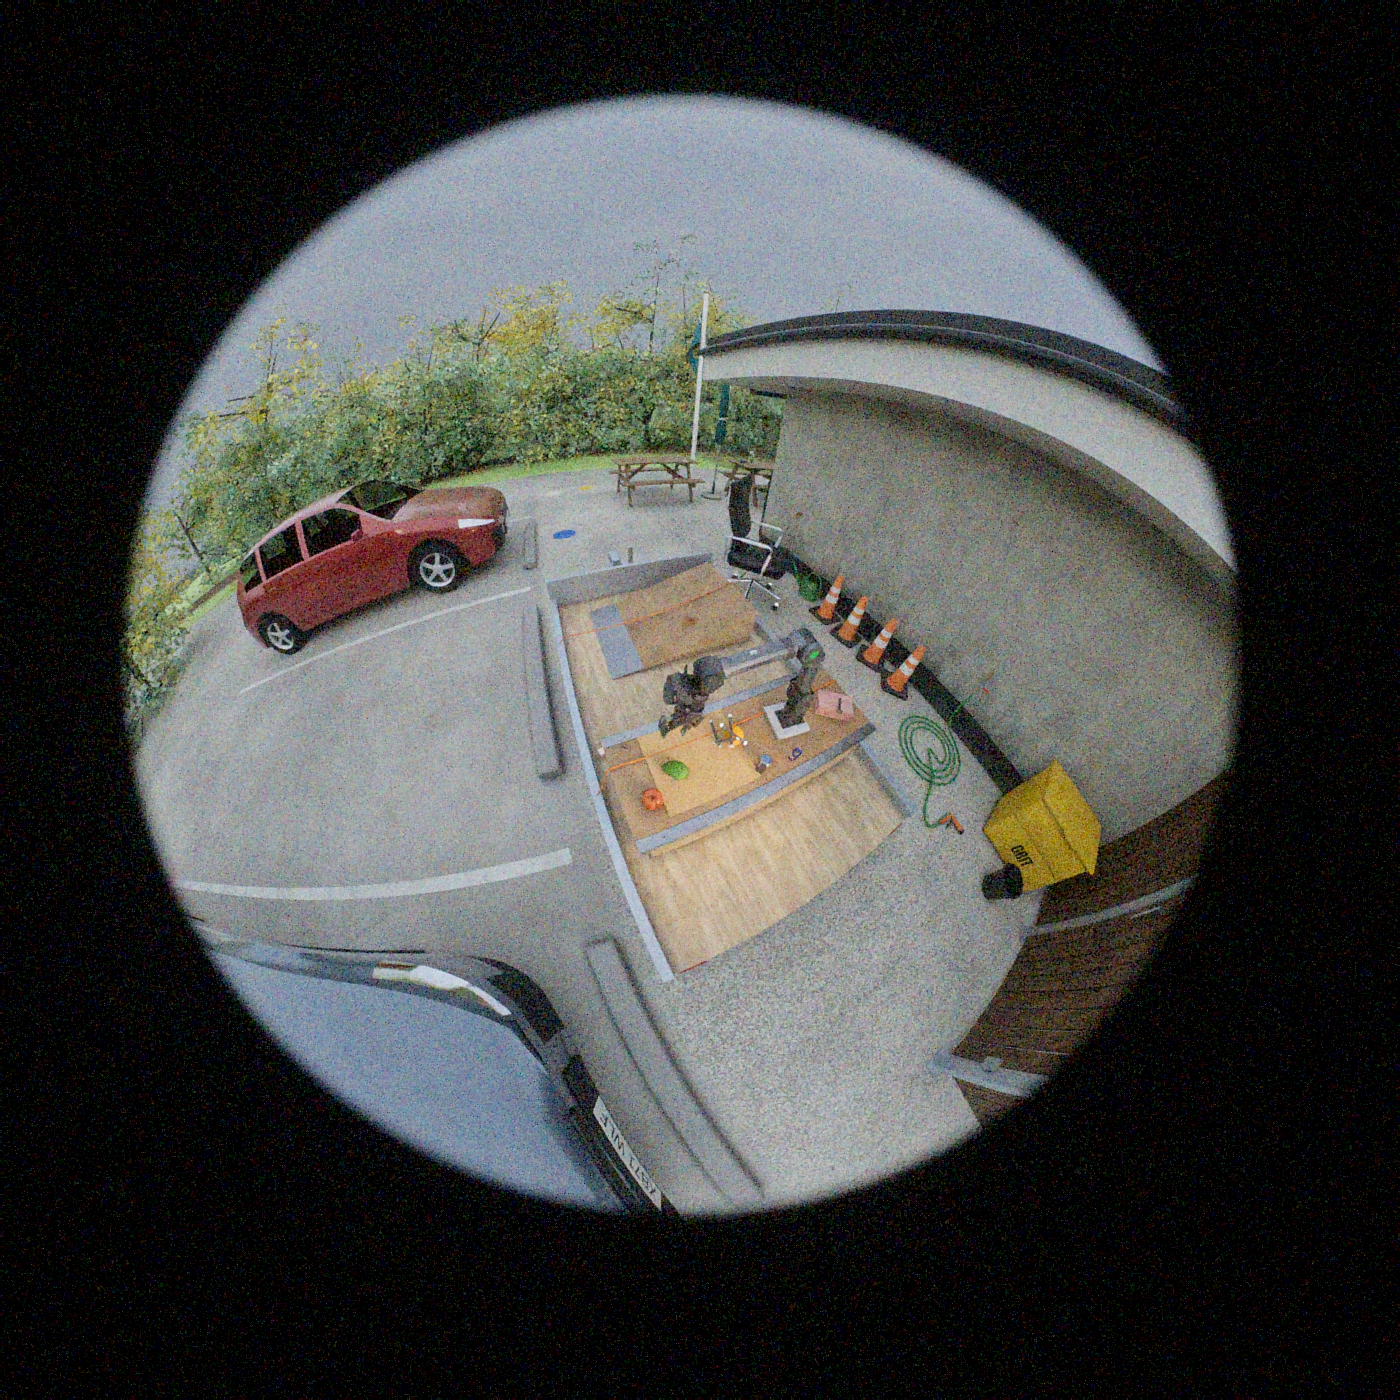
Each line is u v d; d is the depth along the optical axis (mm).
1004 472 1013
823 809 1036
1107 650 656
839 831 967
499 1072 213
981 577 1412
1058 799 788
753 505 5271
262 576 1223
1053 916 533
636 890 778
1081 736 829
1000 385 582
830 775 1144
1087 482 545
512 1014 383
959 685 1741
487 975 483
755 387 2813
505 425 8644
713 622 1588
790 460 2732
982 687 1514
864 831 958
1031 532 990
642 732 982
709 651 1644
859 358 1173
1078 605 806
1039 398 449
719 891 822
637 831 751
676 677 705
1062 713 968
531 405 7039
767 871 871
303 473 4779
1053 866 681
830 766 1140
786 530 3178
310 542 1652
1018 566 1139
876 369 1125
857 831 961
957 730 1790
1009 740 1359
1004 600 1289
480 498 2813
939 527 1602
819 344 1347
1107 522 510
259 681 1452
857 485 2137
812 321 1282
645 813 791
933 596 1818
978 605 1484
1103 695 690
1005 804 1208
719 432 4481
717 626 1565
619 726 1273
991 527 1238
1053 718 1032
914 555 1876
